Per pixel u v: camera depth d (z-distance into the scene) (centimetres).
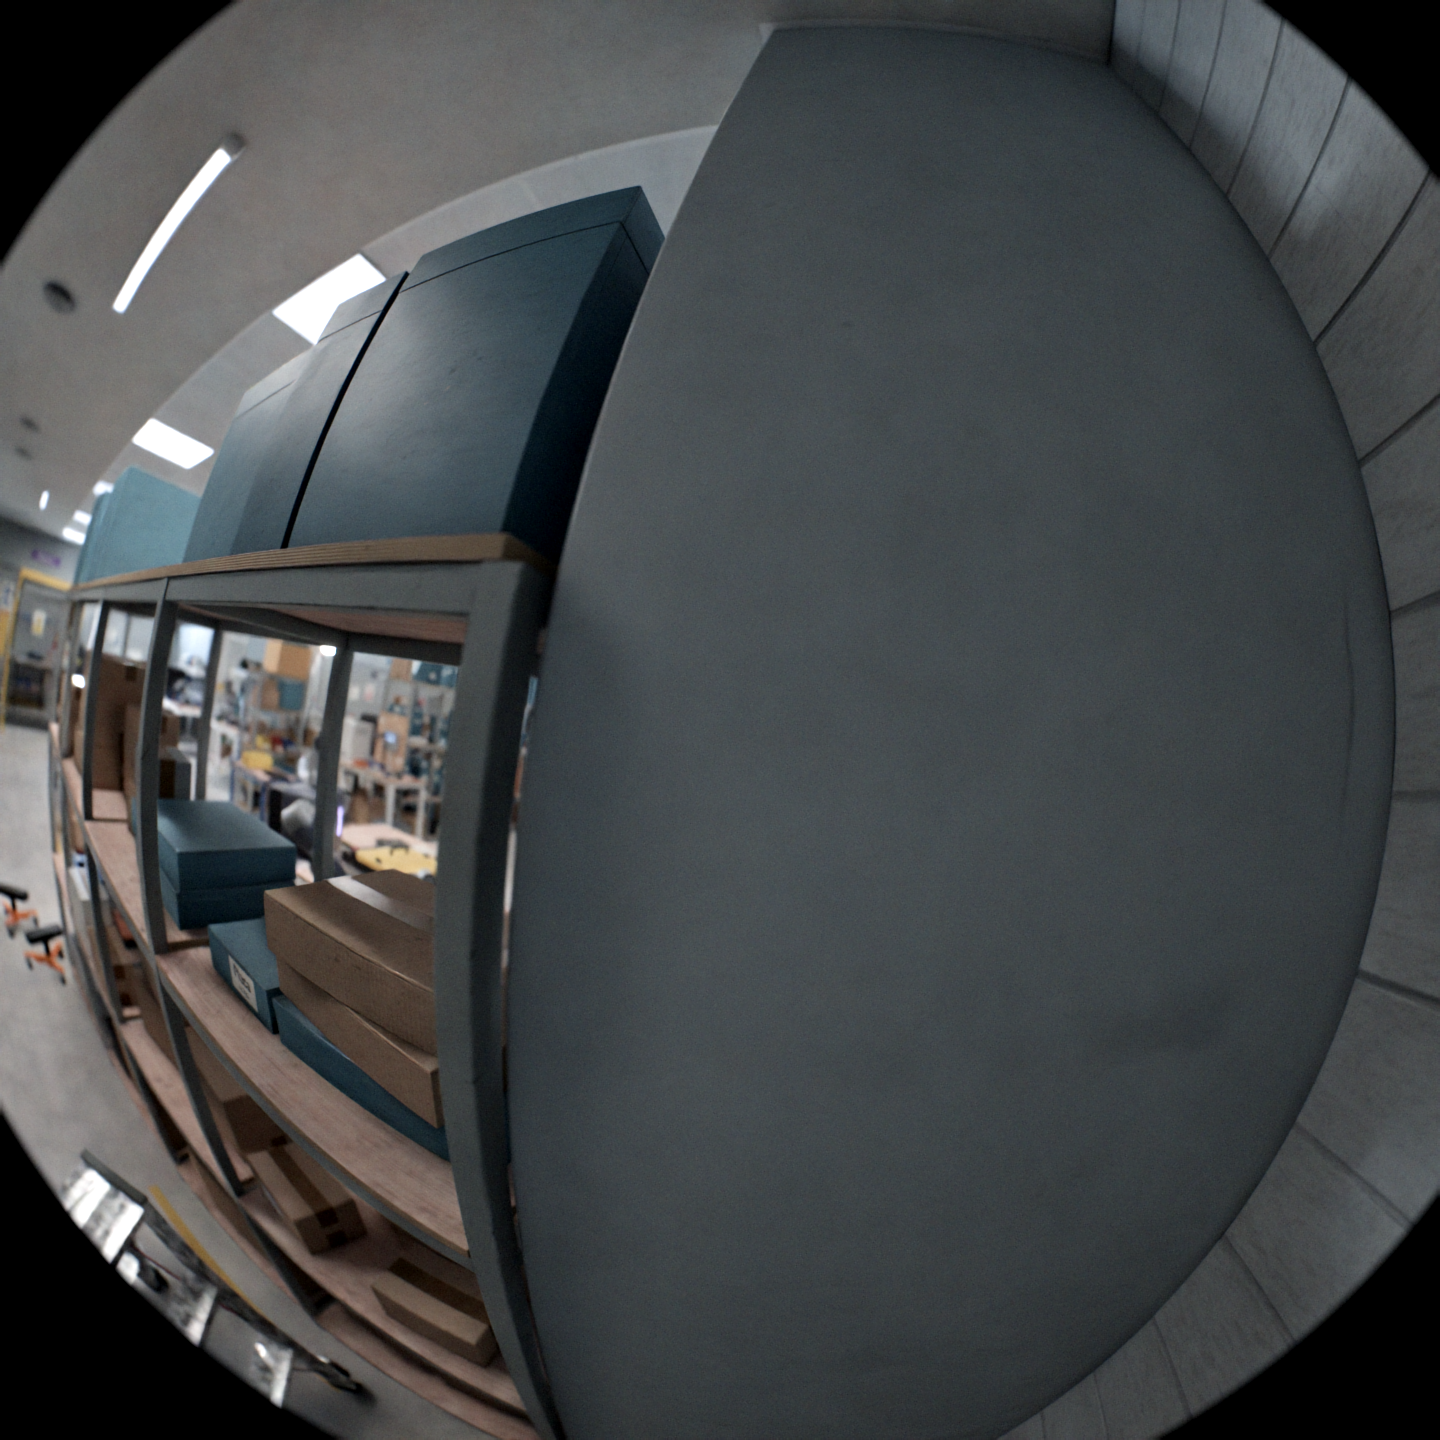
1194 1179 17.3
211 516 58.1
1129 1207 18.3
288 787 152.0
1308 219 14.6
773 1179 24.4
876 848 26.5
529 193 87.7
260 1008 44.3
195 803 77.6
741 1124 25.5
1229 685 23.1
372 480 37.7
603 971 28.4
